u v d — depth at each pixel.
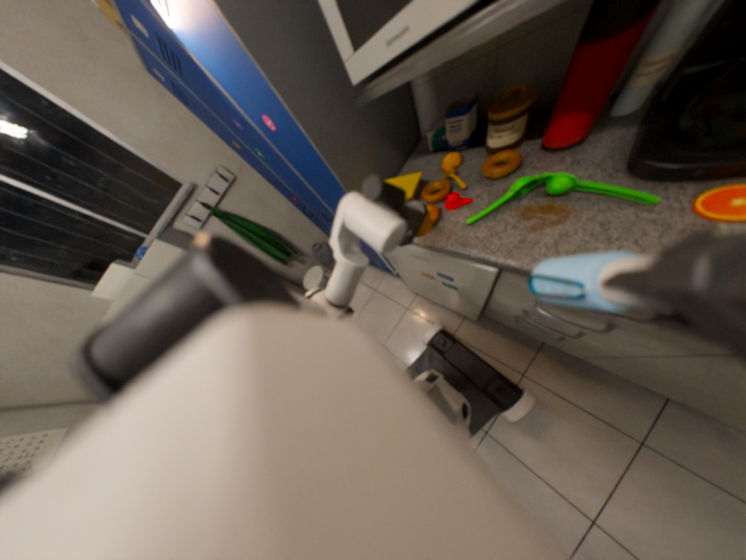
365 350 0.069
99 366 0.115
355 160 0.631
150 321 0.117
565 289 0.197
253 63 0.369
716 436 0.545
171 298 0.118
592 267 0.174
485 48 0.463
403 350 1.296
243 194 1.315
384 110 0.619
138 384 0.125
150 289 0.123
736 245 0.082
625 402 0.676
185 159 1.037
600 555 0.577
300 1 0.364
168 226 1.112
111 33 0.721
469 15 0.255
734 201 0.249
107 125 0.812
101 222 2.326
